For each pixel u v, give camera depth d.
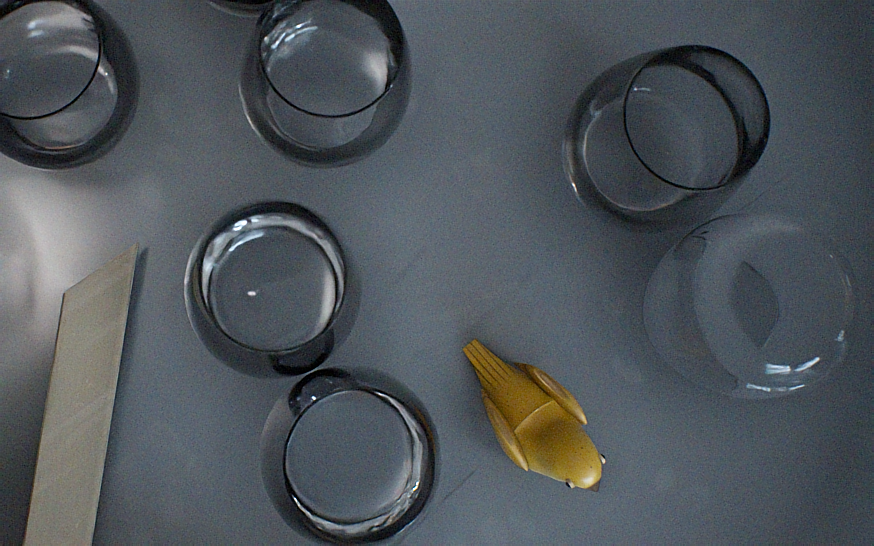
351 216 0.590
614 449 0.575
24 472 0.574
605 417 0.577
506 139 0.594
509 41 0.601
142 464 0.575
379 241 0.588
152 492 0.573
